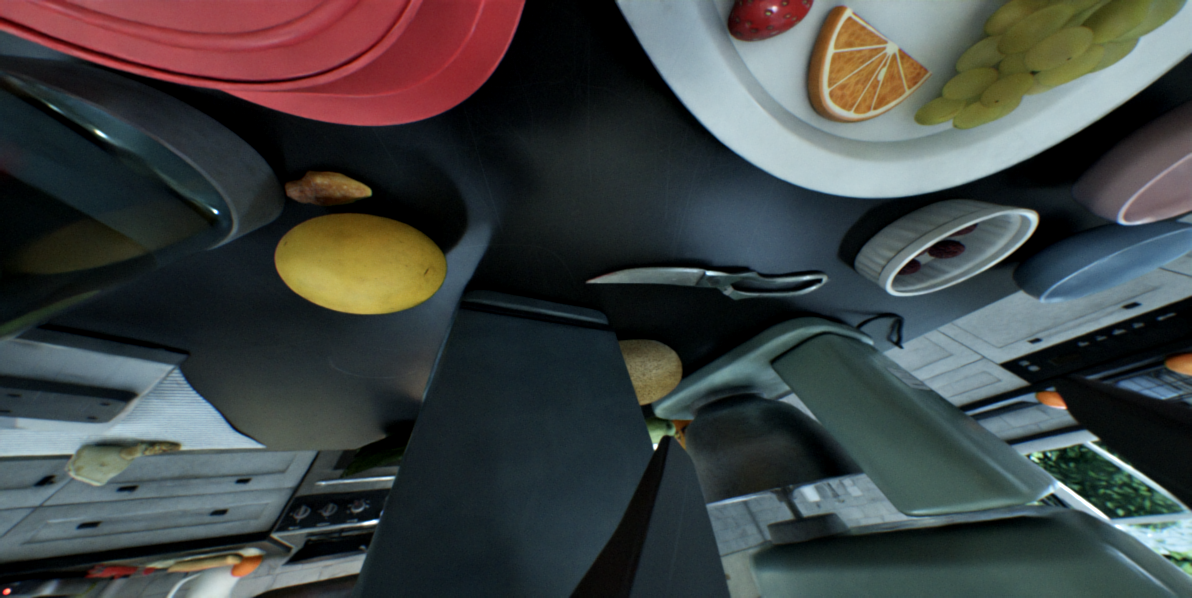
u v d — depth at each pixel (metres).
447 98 0.104
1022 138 0.183
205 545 0.927
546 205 0.188
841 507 1.976
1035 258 0.305
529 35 0.125
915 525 0.253
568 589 0.105
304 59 0.062
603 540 0.122
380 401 0.356
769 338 0.344
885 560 0.235
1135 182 0.197
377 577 0.090
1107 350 1.039
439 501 0.111
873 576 0.235
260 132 0.136
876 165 0.182
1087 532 0.186
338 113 0.103
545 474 0.135
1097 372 1.030
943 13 0.137
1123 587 0.162
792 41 0.136
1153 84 0.190
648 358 0.304
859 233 0.256
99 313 0.198
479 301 0.217
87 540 0.864
